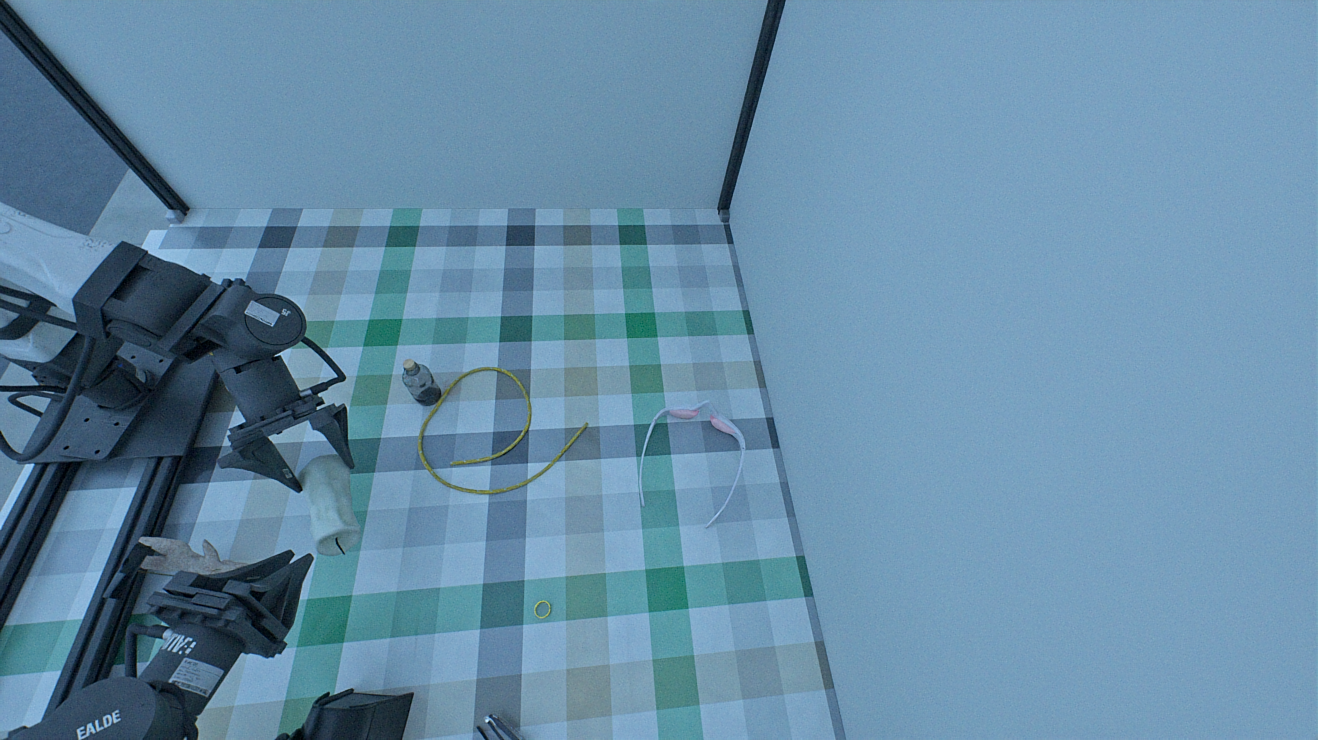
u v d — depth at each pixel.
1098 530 0.306
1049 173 0.330
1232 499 0.241
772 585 0.721
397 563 0.693
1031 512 0.353
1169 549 0.269
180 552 0.628
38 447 0.518
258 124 0.839
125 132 0.830
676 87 0.854
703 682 0.655
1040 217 0.338
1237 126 0.234
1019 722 0.370
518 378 0.848
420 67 0.787
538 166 0.959
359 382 0.820
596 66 0.812
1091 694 0.315
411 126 0.868
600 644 0.666
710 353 0.906
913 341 0.475
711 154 0.973
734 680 0.659
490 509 0.739
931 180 0.443
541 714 0.623
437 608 0.670
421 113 0.850
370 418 0.791
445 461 0.768
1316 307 0.211
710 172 1.009
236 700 0.604
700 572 0.721
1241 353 0.236
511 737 0.577
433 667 0.638
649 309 0.943
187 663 0.435
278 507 0.715
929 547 0.463
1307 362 0.214
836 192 0.611
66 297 0.458
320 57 0.762
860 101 0.551
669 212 1.073
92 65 0.741
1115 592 0.298
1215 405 0.247
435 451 0.774
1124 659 0.294
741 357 0.908
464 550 0.708
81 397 0.731
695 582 0.714
